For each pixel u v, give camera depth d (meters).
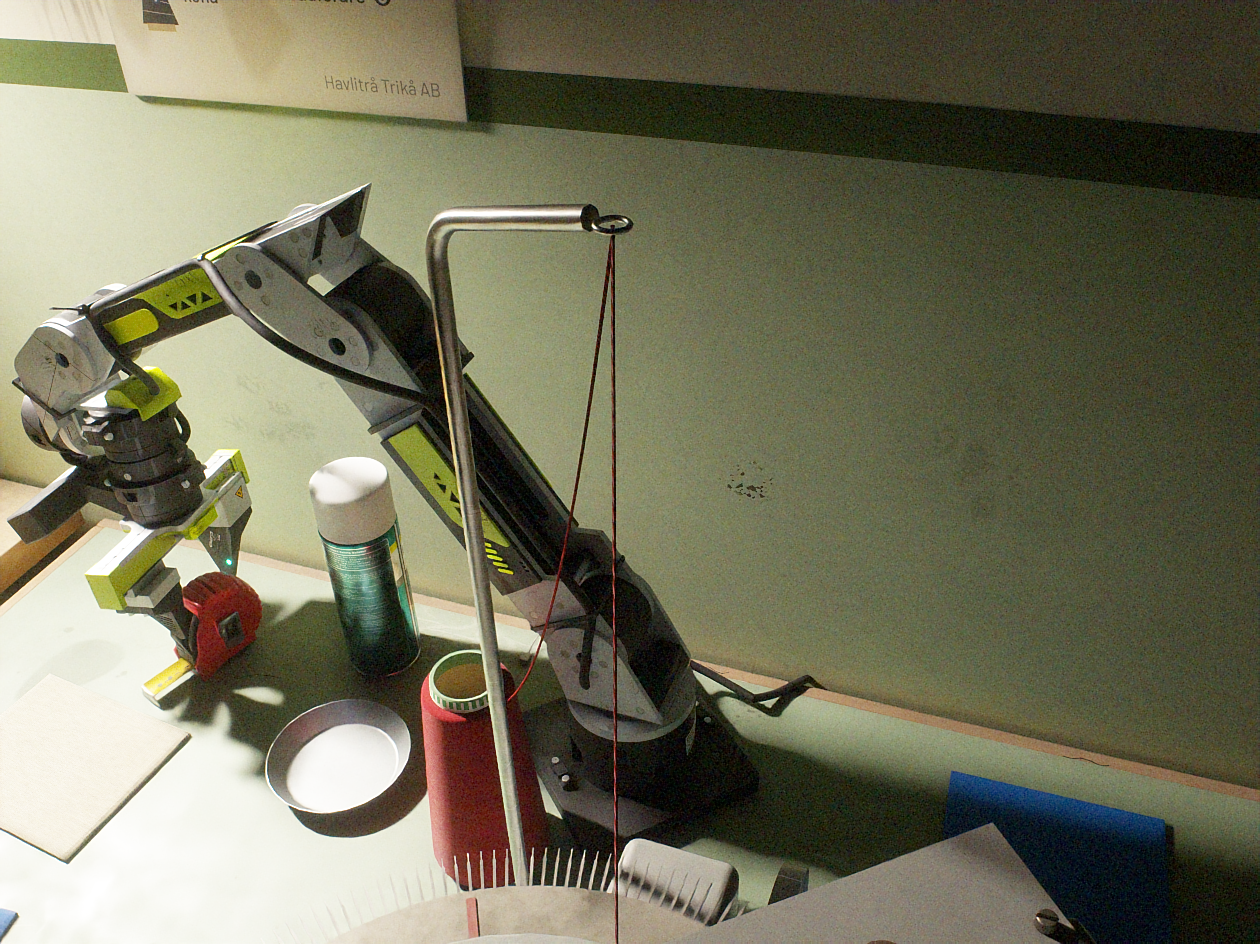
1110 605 0.747
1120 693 0.787
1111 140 0.577
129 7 0.738
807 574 0.824
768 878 0.738
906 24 0.580
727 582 0.857
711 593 0.870
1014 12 0.559
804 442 0.757
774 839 0.763
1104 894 0.715
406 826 0.779
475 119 0.701
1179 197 0.582
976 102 0.591
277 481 0.975
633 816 0.763
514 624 0.950
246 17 0.711
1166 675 0.764
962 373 0.686
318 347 0.652
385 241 0.781
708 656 0.913
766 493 0.794
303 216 0.670
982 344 0.670
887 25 0.584
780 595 0.846
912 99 0.602
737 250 0.691
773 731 0.844
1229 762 0.789
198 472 0.828
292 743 0.835
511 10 0.651
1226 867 0.733
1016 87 0.579
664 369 0.762
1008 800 0.780
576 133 0.682
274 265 0.627
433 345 0.691
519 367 0.805
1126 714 0.796
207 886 0.741
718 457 0.790
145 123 0.794
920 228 0.642
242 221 0.816
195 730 0.857
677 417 0.782
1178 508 0.687
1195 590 0.717
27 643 0.942
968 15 0.567
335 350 0.651
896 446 0.733
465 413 0.404
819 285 0.685
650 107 0.656
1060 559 0.739
